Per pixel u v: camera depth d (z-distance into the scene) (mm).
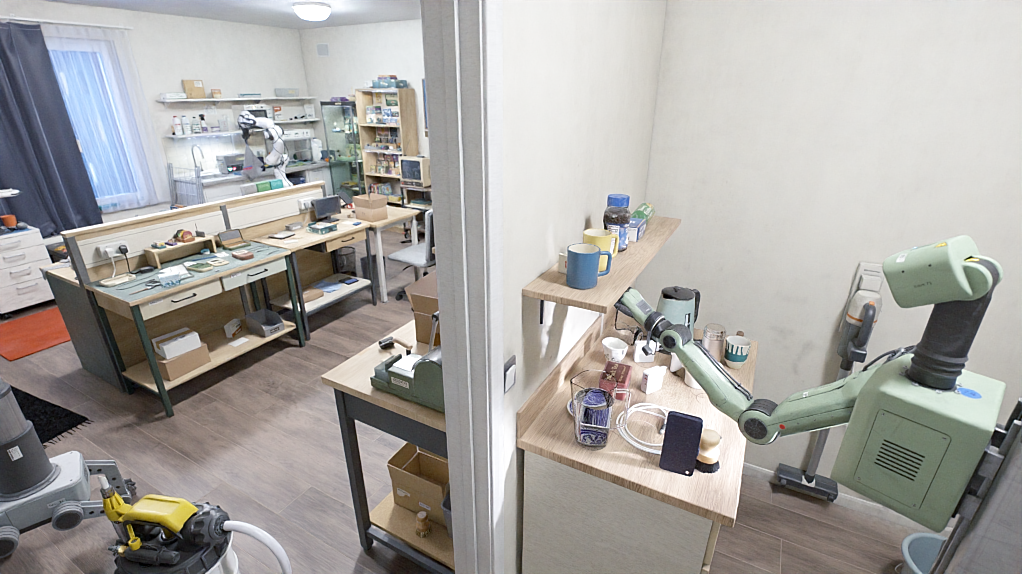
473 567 1368
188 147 5474
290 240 3471
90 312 2797
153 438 2613
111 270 2821
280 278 3864
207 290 2834
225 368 3276
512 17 905
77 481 1812
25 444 1709
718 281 2134
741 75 1827
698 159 2003
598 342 1837
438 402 1446
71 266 2946
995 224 1613
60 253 4177
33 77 4156
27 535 2031
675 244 2171
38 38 4128
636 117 1793
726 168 1963
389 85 5659
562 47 1121
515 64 948
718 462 1224
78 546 1985
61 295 2983
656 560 1243
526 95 1011
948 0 1486
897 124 1651
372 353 1797
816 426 1052
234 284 2977
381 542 1903
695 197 2060
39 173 4300
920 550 1751
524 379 1304
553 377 1479
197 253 3205
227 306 3509
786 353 2096
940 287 697
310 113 6666
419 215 6370
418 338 1872
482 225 960
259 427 2704
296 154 6679
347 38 6071
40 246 4028
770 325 2089
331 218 4073
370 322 3931
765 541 2020
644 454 1272
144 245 2941
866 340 1722
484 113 879
